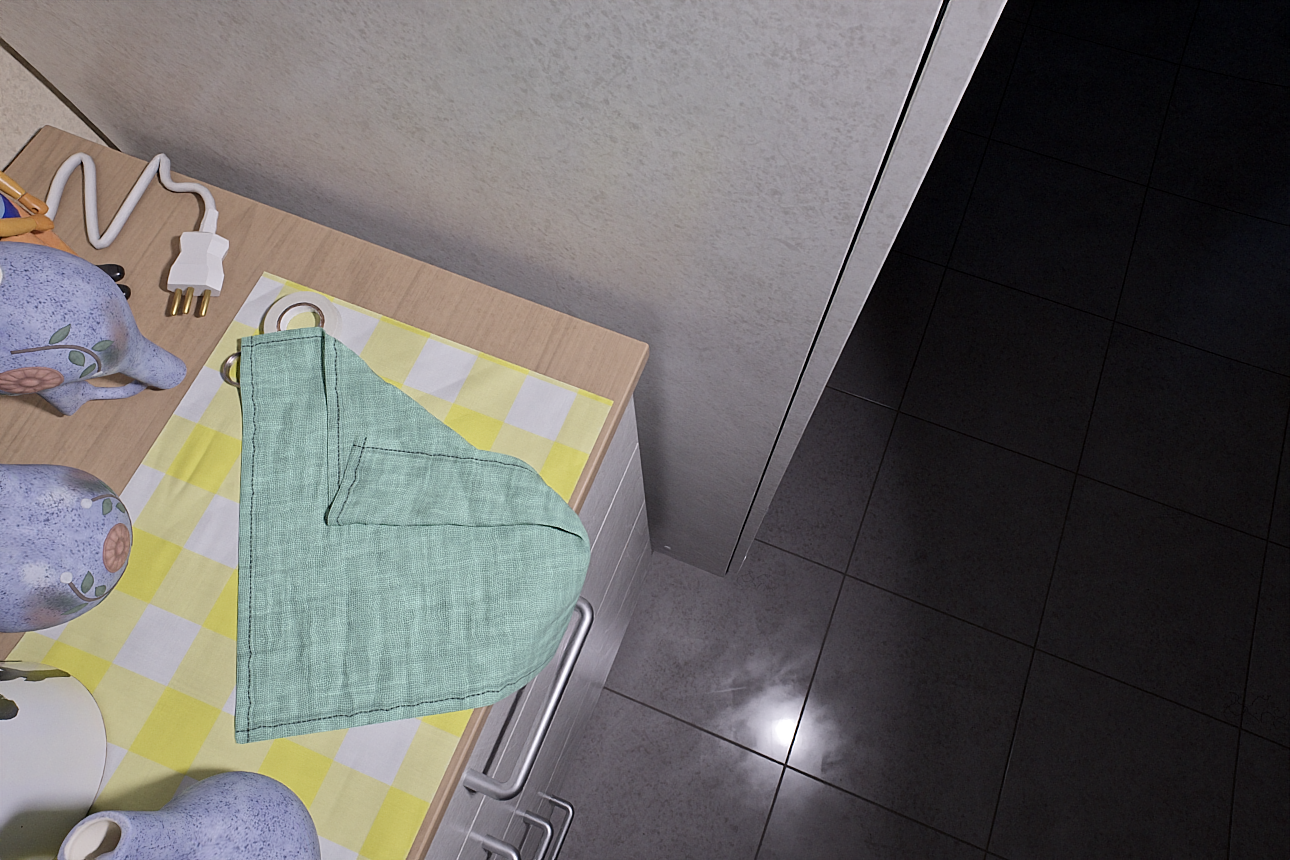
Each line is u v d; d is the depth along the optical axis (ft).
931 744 4.211
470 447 1.692
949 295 5.072
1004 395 4.847
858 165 1.164
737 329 1.750
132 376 1.629
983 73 5.634
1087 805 4.115
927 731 4.232
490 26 1.198
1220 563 4.512
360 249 1.872
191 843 1.203
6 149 1.989
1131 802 4.119
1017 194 5.310
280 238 1.882
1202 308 5.030
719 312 1.711
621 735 4.230
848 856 4.043
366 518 1.629
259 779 1.357
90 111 2.028
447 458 1.679
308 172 1.866
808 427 4.787
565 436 1.715
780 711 4.266
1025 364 4.913
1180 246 5.174
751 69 1.079
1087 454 4.724
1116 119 5.499
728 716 4.258
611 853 4.053
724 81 1.117
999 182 5.341
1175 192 5.306
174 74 1.694
